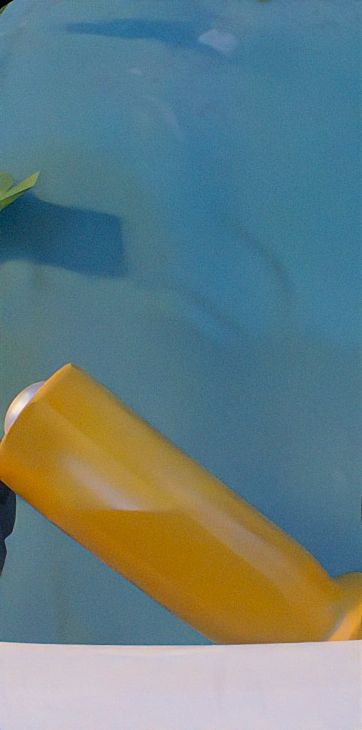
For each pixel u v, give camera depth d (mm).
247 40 248
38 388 88
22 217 210
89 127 222
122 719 51
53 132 218
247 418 218
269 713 54
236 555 91
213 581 91
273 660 60
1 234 207
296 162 241
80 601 195
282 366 224
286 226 234
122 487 86
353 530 221
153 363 213
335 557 217
